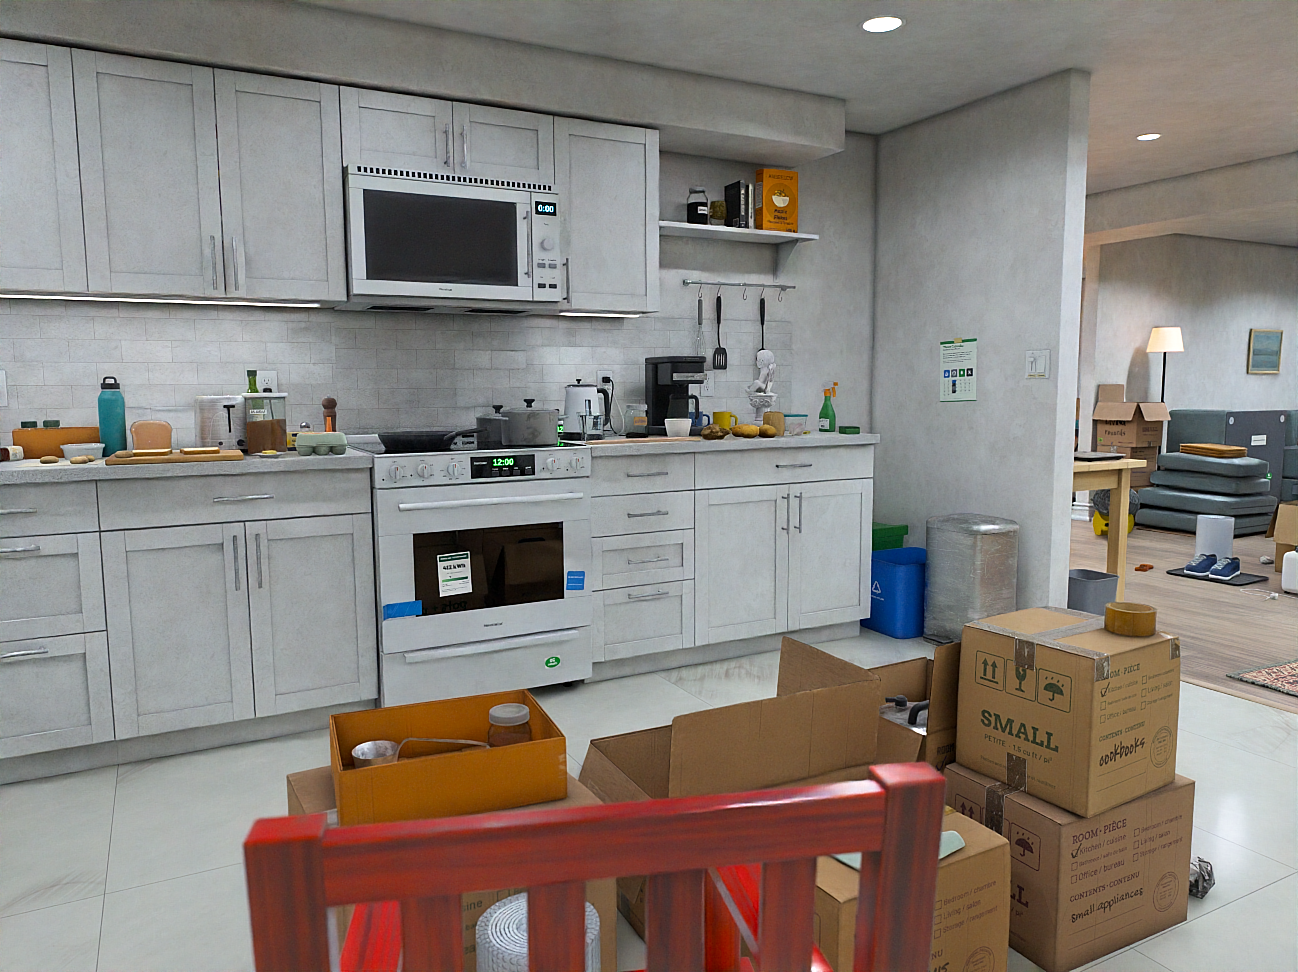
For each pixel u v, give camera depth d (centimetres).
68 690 261.9
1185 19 310.8
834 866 156.1
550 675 328.3
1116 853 178.8
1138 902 183.5
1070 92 359.2
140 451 271.2
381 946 88.6
